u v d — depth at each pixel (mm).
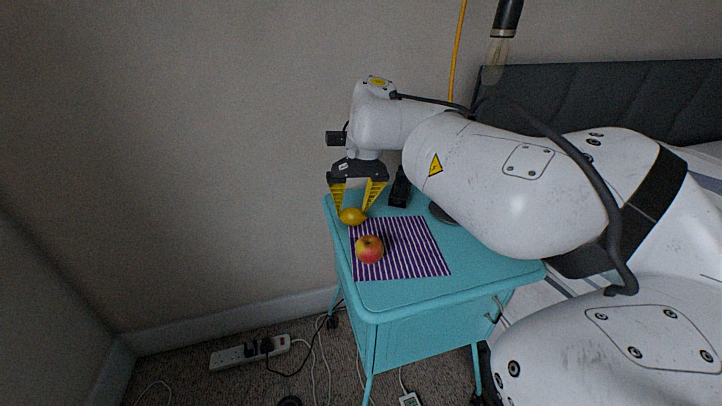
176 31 568
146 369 1007
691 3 894
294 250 989
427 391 963
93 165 658
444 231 665
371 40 682
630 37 899
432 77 780
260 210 858
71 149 628
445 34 725
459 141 217
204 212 807
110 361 899
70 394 754
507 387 147
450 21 711
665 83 939
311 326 1157
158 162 696
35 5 493
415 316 572
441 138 236
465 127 229
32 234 704
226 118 685
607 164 165
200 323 1033
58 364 732
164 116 645
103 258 796
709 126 1156
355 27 657
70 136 614
